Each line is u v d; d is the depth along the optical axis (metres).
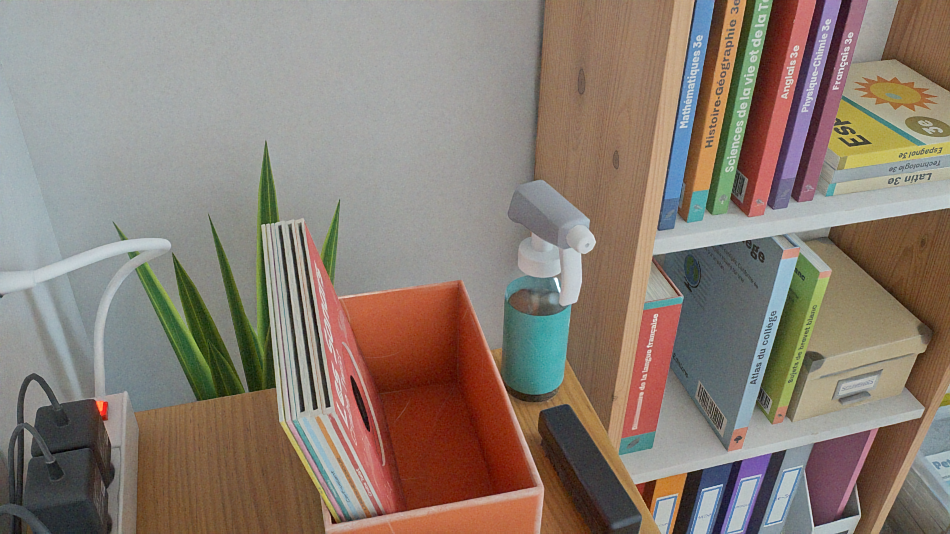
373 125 0.997
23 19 0.827
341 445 0.450
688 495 1.126
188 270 1.040
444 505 0.484
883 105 0.950
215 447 0.653
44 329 0.861
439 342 0.681
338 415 0.442
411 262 1.125
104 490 0.543
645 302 0.908
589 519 0.597
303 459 0.450
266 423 0.674
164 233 1.003
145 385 1.122
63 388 0.900
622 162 0.812
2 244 0.763
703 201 0.828
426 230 1.102
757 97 0.801
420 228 1.098
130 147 0.932
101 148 0.924
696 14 0.702
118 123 0.913
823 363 1.033
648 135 0.751
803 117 0.802
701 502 1.115
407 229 1.093
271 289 0.518
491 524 0.501
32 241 0.867
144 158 0.944
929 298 1.082
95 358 0.681
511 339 0.662
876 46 1.087
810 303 0.974
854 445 1.208
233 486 0.624
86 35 0.852
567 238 0.575
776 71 0.766
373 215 1.067
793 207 0.865
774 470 1.135
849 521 1.263
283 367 0.462
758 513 1.192
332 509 0.478
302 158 0.996
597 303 0.929
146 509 0.606
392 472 0.590
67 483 0.506
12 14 0.822
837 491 1.263
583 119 0.889
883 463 1.215
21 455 0.561
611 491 0.580
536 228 0.605
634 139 0.779
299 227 0.576
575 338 1.014
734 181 0.862
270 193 0.880
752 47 0.749
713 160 0.802
